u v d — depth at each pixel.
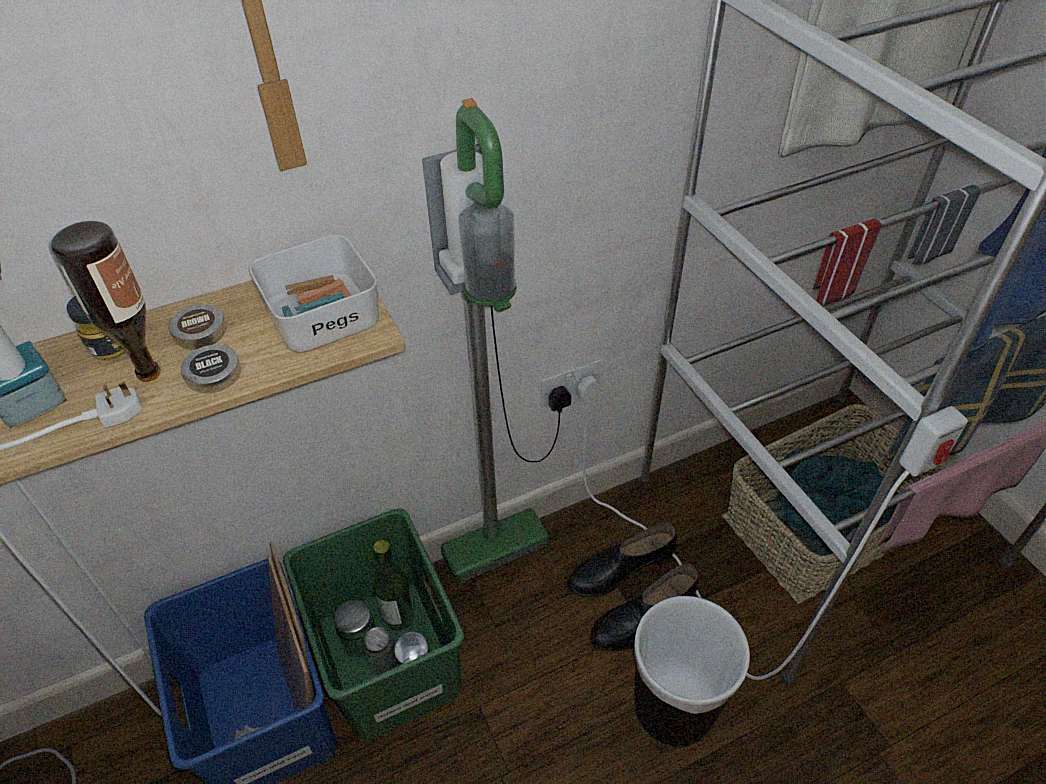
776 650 1.851
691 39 1.341
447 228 1.312
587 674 1.817
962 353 1.057
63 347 1.169
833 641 1.865
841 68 1.074
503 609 1.927
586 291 1.633
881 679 1.803
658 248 1.643
